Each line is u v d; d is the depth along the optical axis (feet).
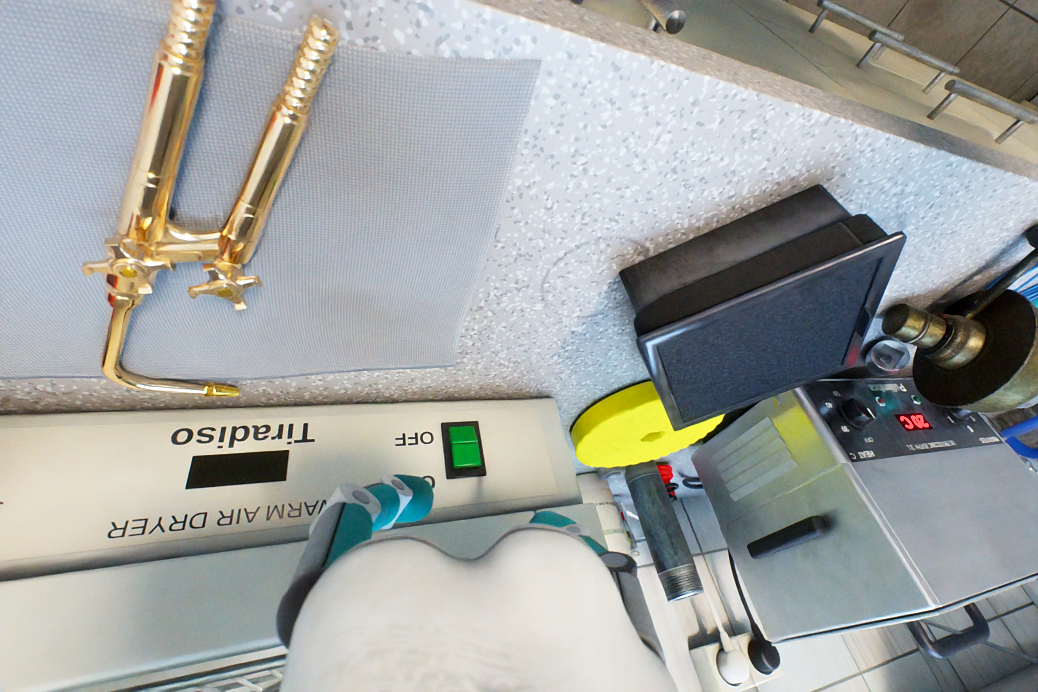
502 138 0.629
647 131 0.674
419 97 0.562
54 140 0.513
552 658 0.290
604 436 1.384
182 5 0.409
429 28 0.509
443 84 0.556
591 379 1.243
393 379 1.034
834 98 0.821
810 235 0.772
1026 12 4.028
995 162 0.955
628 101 0.631
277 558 0.773
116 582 0.689
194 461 0.878
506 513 1.016
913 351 1.610
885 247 0.720
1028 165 1.081
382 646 0.274
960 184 0.935
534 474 1.093
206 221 0.630
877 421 1.452
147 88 0.459
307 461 0.945
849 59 2.245
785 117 0.709
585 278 0.905
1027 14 4.051
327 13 0.478
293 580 0.400
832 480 1.309
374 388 1.045
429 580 0.317
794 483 1.417
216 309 0.757
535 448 1.138
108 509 0.791
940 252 1.126
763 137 0.730
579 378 1.224
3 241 0.589
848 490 1.267
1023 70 4.525
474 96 0.576
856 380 1.558
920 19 3.858
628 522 2.158
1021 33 4.185
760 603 1.517
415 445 1.042
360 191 0.646
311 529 0.524
